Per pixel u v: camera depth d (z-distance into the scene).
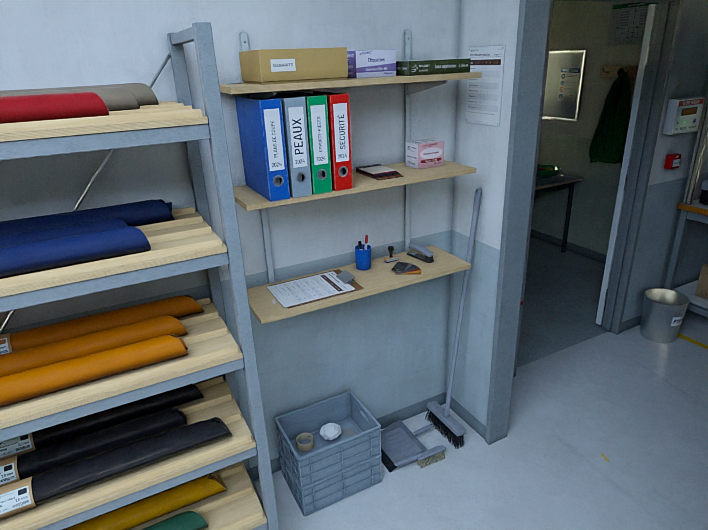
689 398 2.804
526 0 1.755
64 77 1.510
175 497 1.856
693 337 3.388
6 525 1.407
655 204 3.180
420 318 2.535
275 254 2.035
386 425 2.670
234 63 1.724
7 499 1.423
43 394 1.386
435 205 2.343
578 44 4.382
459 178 2.304
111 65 1.557
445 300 2.577
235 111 1.778
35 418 1.329
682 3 2.673
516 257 2.165
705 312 3.301
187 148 1.682
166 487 1.595
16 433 1.322
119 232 1.344
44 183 1.575
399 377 2.602
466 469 2.384
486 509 2.171
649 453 2.436
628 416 2.686
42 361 1.466
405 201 2.242
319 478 2.137
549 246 5.061
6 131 1.108
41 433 1.678
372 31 1.921
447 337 2.674
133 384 1.429
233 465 2.088
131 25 1.548
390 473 2.378
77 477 1.500
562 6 4.444
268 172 1.594
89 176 1.628
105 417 1.757
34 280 1.232
